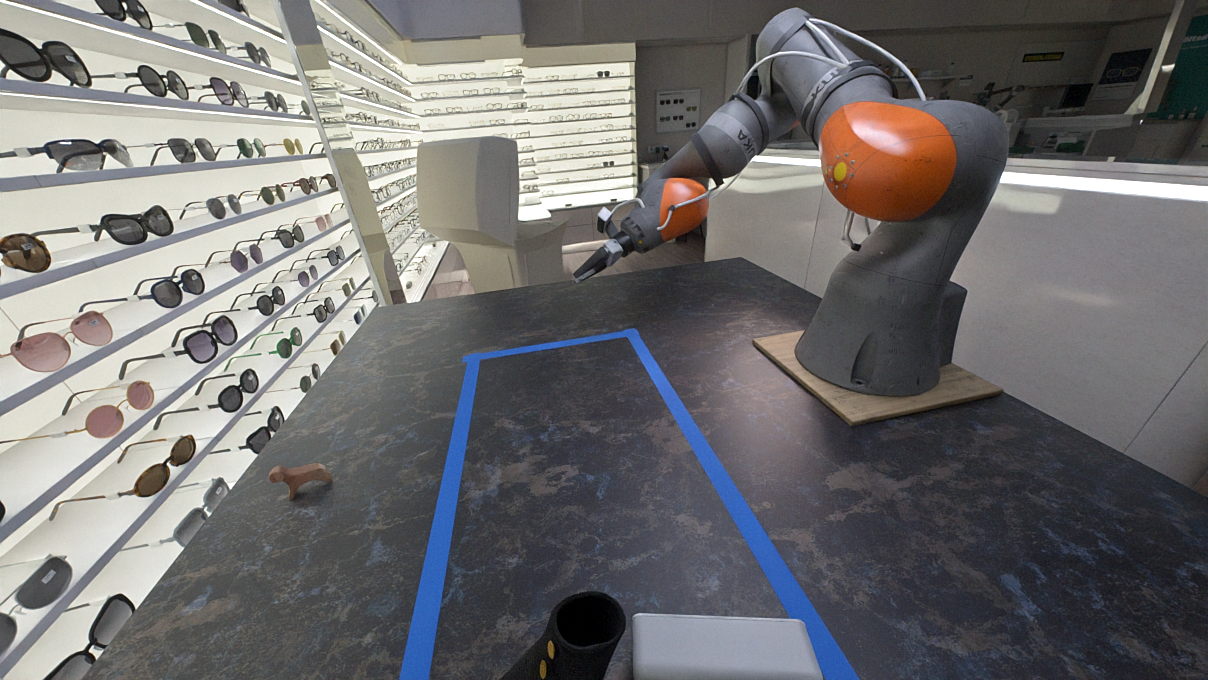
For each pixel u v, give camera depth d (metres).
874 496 0.511
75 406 0.671
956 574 0.418
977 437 0.586
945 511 0.484
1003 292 1.242
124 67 0.869
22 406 0.602
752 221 2.502
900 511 0.489
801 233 2.089
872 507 0.497
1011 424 0.604
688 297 1.146
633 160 4.478
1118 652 0.348
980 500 0.493
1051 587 0.399
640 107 4.440
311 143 1.686
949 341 0.715
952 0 4.285
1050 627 0.369
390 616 0.425
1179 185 0.880
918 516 0.481
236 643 0.412
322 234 1.325
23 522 0.466
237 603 0.449
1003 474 0.525
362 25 2.145
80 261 0.577
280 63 1.538
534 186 3.890
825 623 0.388
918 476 0.533
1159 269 0.923
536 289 1.305
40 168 0.678
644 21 3.773
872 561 0.438
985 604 0.391
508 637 0.399
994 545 0.442
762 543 0.466
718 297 1.129
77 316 0.596
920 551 0.443
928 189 0.537
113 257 0.626
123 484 0.662
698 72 4.405
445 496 0.566
